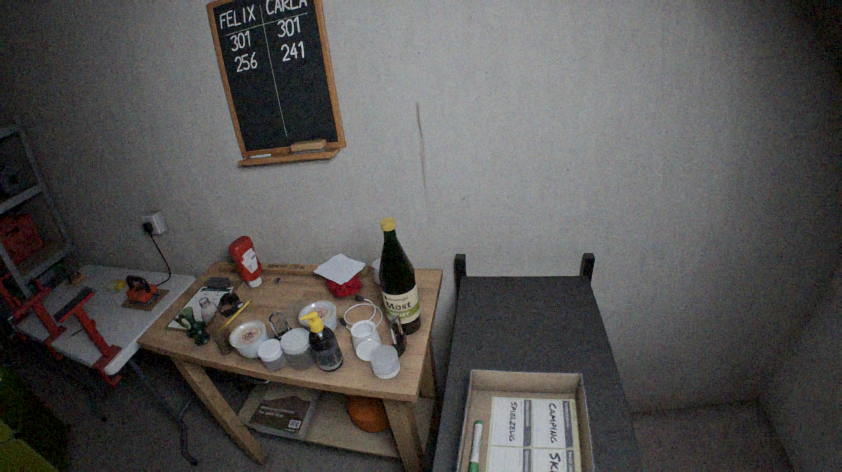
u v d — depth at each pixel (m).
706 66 0.681
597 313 0.833
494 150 0.903
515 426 0.597
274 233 1.174
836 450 0.669
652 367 1.177
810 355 0.906
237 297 1.008
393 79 0.860
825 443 0.727
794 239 0.819
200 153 1.072
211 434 1.434
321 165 1.015
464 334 0.840
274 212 1.130
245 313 0.985
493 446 0.570
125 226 1.341
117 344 0.982
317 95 0.904
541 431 0.578
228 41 0.863
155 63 0.936
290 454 1.353
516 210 0.973
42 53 0.978
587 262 0.954
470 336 0.832
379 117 0.915
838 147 0.653
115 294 1.261
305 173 1.037
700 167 0.802
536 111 0.833
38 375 1.691
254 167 1.060
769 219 0.814
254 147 1.015
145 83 0.977
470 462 0.538
